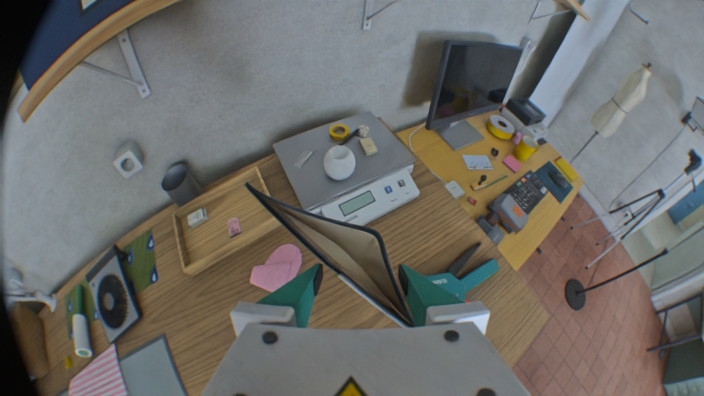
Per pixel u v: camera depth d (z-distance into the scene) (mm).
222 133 485
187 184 412
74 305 185
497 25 743
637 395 1012
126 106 238
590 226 1963
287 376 57
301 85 541
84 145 182
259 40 374
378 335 84
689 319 1105
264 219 489
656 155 1287
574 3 461
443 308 107
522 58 1056
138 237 378
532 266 1586
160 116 324
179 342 305
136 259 351
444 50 564
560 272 1602
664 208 1341
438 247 545
